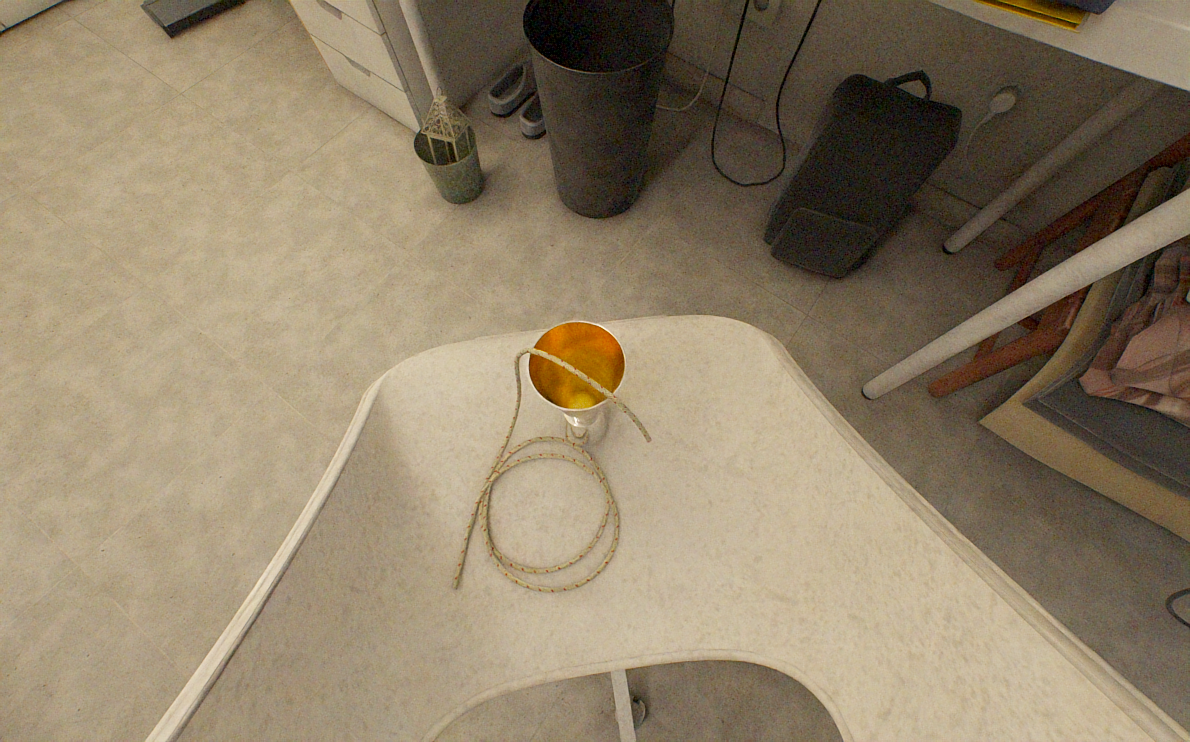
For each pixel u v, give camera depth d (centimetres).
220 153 128.1
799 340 109.6
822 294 113.9
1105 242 55.5
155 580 91.5
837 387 105.6
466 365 52.1
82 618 89.5
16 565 92.7
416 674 37.8
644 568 45.1
